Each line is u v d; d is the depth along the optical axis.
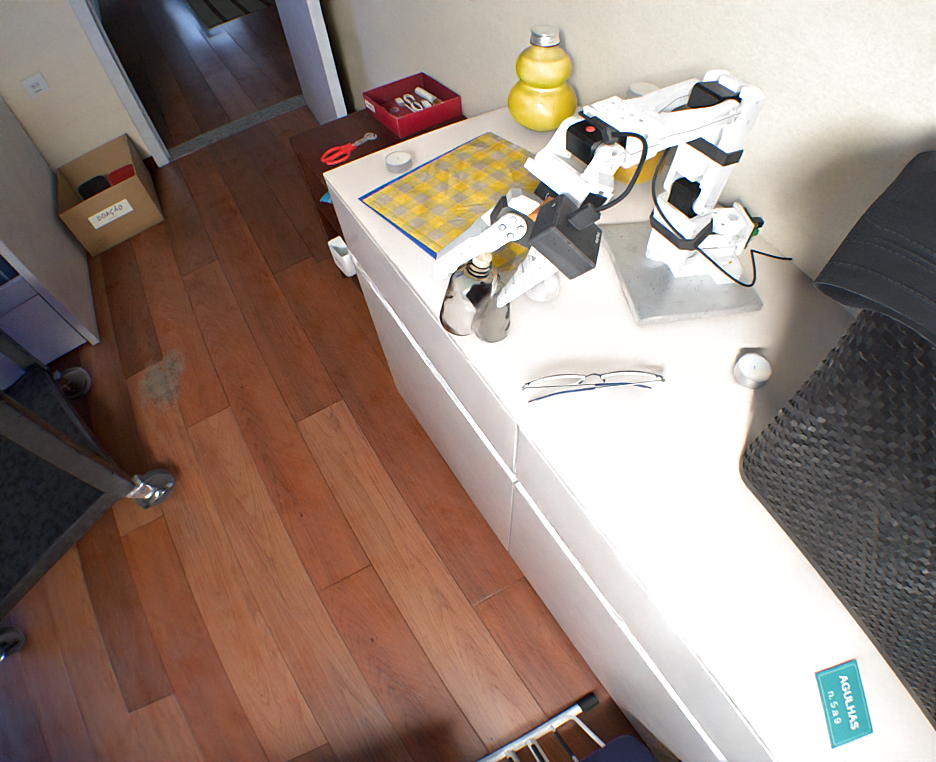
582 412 0.538
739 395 0.535
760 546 0.451
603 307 0.606
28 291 1.305
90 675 1.048
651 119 0.358
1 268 1.225
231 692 1.035
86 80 1.636
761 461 0.440
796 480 0.402
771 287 0.608
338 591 1.153
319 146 1.168
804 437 0.372
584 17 0.699
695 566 0.448
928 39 0.329
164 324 1.605
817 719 0.362
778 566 0.439
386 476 1.295
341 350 1.500
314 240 1.746
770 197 0.608
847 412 0.318
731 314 0.590
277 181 1.943
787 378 0.541
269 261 1.711
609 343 0.580
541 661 1.047
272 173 1.975
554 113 0.739
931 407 0.251
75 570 1.192
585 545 0.555
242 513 1.263
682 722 0.569
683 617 0.426
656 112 0.381
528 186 0.721
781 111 0.522
